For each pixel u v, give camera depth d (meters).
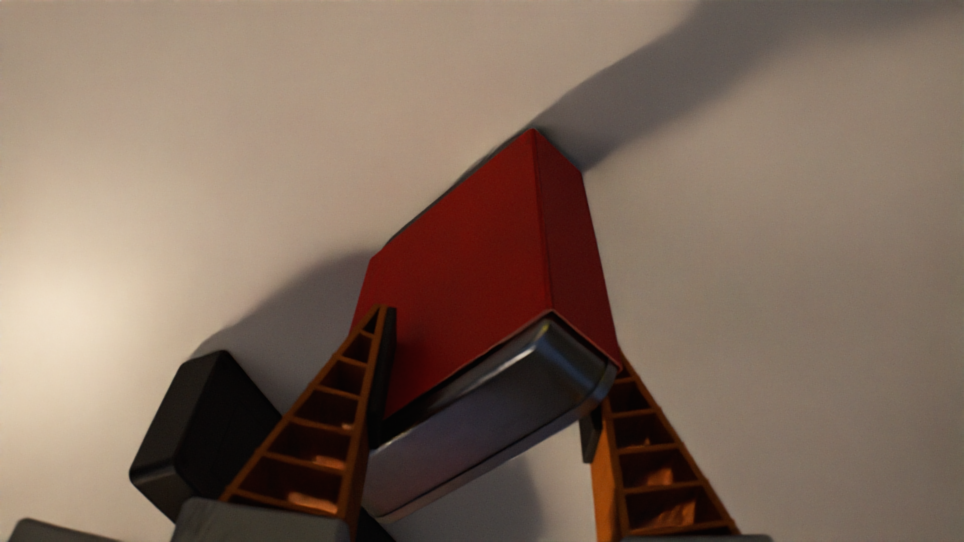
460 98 0.198
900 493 0.296
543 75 0.193
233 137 0.206
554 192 0.168
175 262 0.233
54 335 0.256
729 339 0.243
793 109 0.194
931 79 0.183
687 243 0.222
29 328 0.255
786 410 0.263
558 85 0.194
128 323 0.250
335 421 0.134
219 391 0.241
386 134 0.205
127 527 0.331
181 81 0.196
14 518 0.343
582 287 0.141
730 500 0.295
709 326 0.240
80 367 0.265
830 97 0.190
